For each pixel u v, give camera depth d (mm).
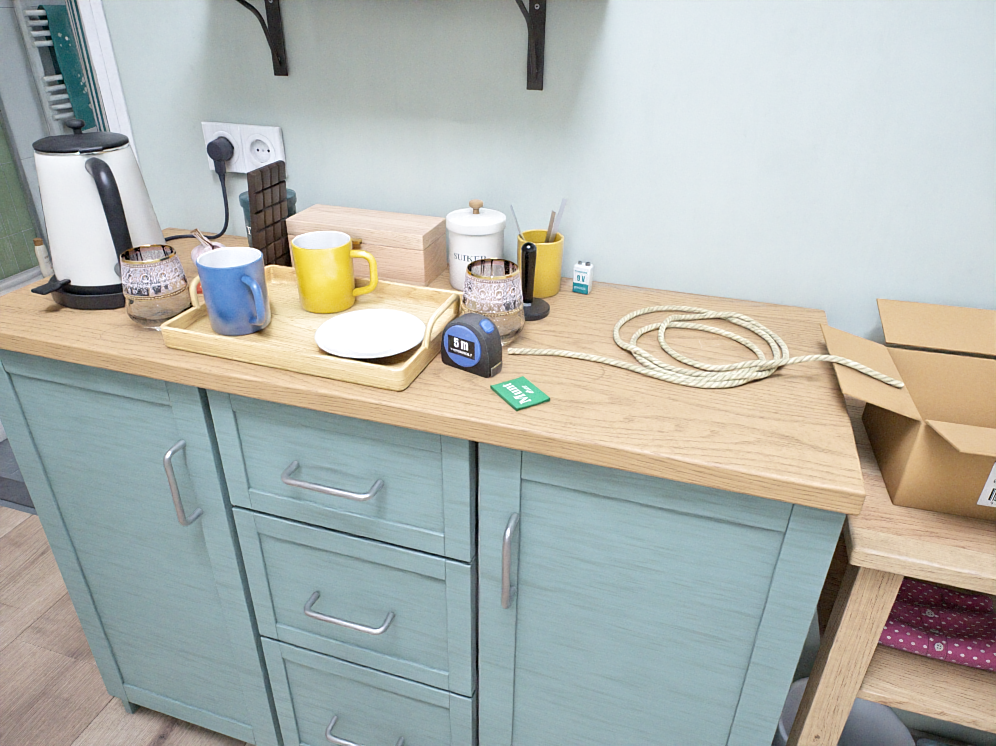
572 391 811
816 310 1024
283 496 945
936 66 856
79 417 1004
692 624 829
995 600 985
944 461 753
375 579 968
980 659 870
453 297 888
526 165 1068
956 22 830
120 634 1254
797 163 952
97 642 1283
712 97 947
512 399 785
